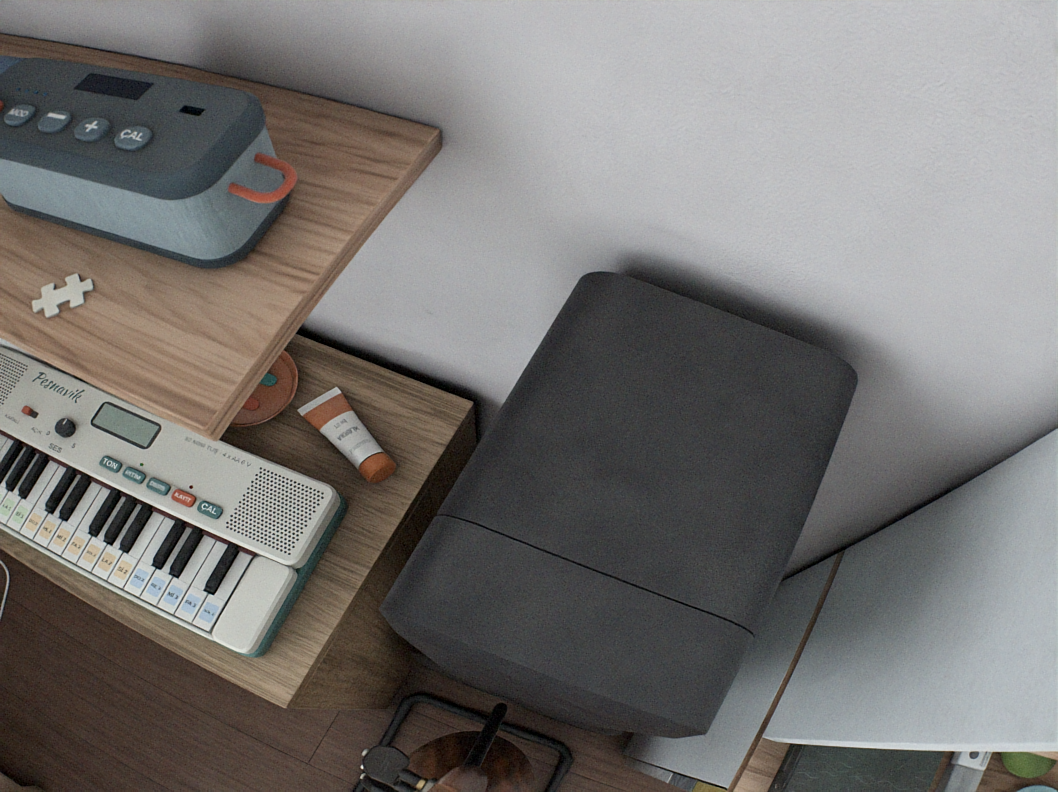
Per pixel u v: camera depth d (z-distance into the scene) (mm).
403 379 873
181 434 775
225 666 737
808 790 675
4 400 787
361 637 898
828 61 324
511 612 420
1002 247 376
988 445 551
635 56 372
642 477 454
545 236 557
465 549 435
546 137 459
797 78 342
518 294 648
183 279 436
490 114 459
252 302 429
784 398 476
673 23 343
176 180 356
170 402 403
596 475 454
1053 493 433
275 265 440
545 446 461
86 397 790
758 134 388
